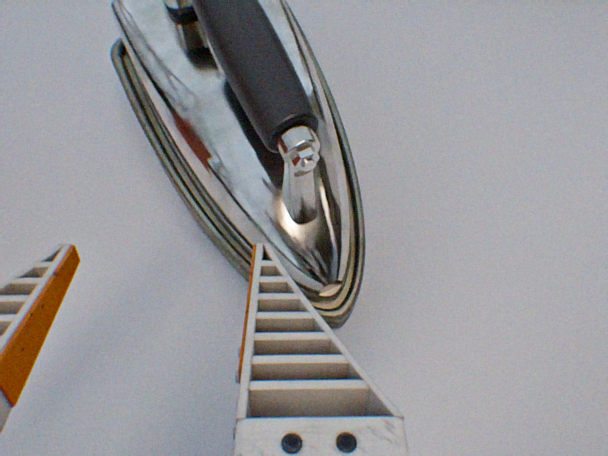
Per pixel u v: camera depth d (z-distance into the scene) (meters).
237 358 0.319
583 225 0.359
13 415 0.304
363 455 0.104
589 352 0.324
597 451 0.301
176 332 0.325
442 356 0.322
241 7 0.227
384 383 0.314
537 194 0.369
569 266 0.347
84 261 0.343
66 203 0.360
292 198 0.247
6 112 0.390
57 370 0.315
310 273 0.271
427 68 0.413
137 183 0.367
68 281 0.160
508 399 0.312
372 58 0.417
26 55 0.412
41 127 0.385
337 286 0.286
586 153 0.383
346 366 0.125
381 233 0.355
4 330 0.137
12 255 0.344
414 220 0.359
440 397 0.312
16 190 0.364
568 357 0.323
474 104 0.400
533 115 0.396
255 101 0.213
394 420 0.110
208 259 0.345
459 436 0.303
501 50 0.422
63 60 0.411
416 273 0.343
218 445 0.299
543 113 0.397
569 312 0.334
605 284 0.342
